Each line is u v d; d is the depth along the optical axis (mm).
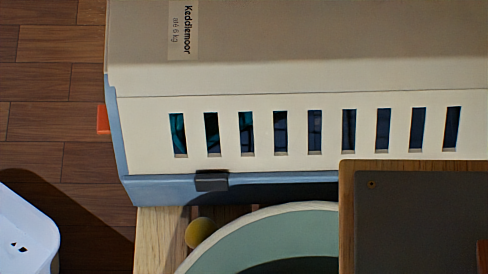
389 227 894
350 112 1575
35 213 1873
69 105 2061
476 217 895
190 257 1395
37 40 2115
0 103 2066
